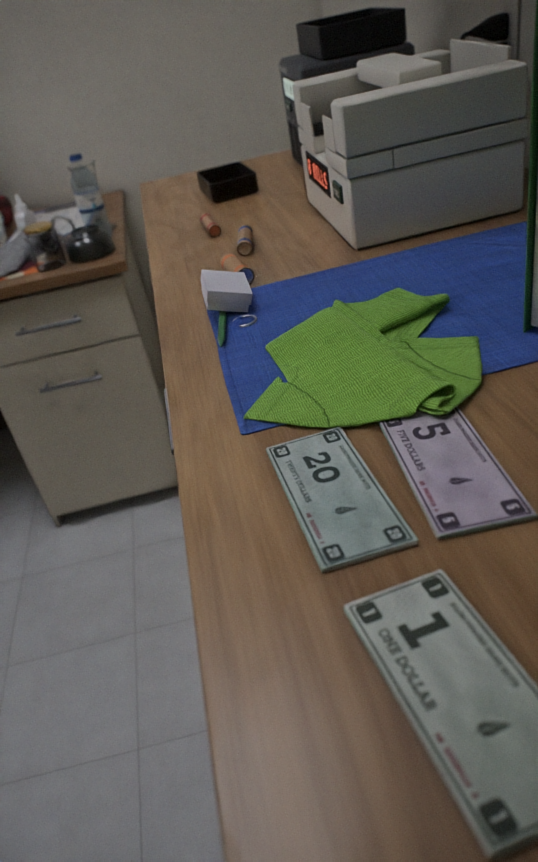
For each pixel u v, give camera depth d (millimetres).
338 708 379
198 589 472
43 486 1944
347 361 665
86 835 1272
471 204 939
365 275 870
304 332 717
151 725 1438
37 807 1334
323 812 335
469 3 1182
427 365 654
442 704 364
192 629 1630
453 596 421
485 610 416
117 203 2078
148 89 2087
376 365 645
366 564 463
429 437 560
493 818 313
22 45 1974
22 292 1622
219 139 2194
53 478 1936
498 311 726
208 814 1264
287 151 1522
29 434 1850
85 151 2147
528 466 517
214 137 2189
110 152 2161
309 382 666
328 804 338
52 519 2083
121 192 2186
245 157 2236
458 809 325
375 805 333
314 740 367
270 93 2149
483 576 438
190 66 2073
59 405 1820
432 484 512
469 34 1071
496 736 344
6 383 1762
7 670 1629
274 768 358
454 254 874
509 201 945
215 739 377
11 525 2095
